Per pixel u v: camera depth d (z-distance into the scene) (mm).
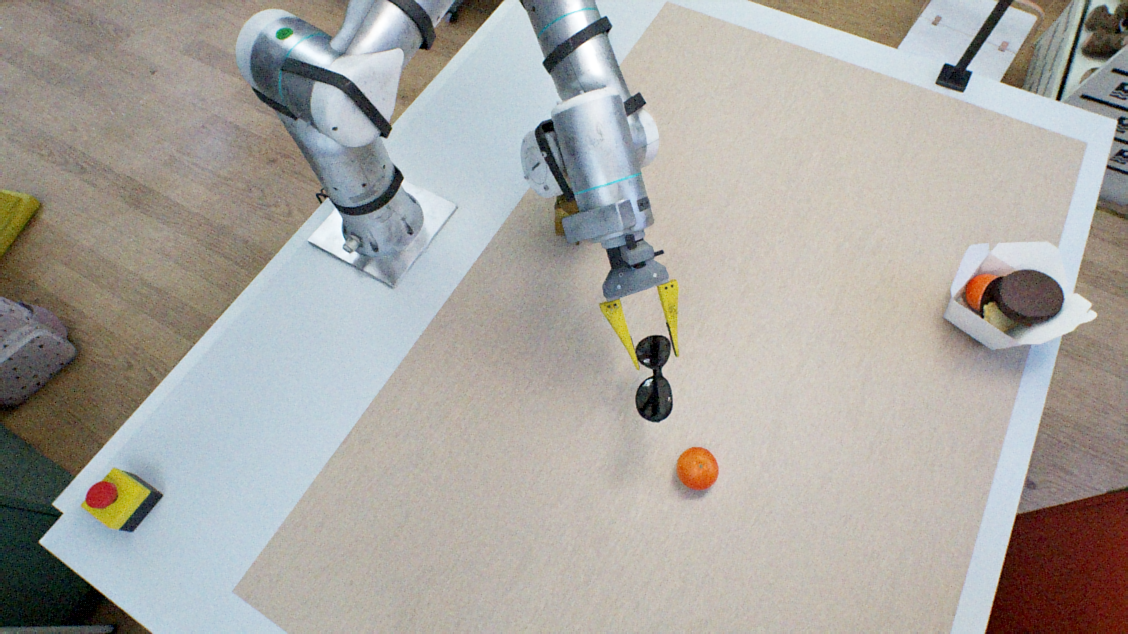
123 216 2147
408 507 955
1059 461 1664
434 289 1126
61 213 2163
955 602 870
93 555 942
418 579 909
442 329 1089
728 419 998
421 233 1169
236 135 2294
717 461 969
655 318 1083
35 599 1402
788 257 1127
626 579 899
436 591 901
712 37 1386
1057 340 1038
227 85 2411
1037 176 1186
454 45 2462
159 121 2340
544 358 1057
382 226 1099
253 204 2149
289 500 968
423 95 1345
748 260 1127
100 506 897
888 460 960
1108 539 1016
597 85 907
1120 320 1837
